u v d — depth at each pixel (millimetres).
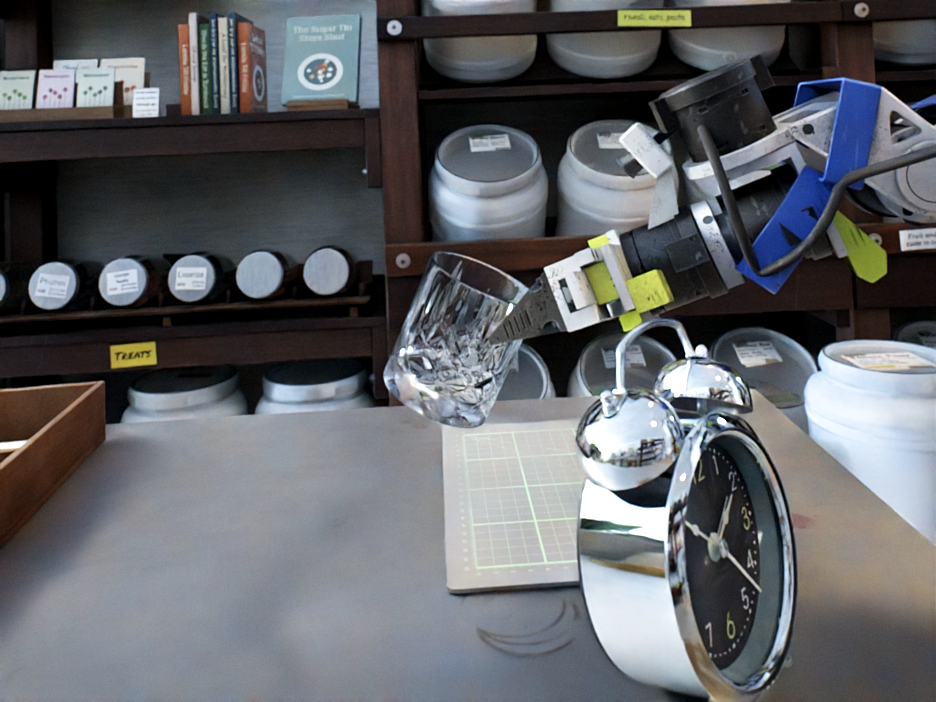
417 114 1933
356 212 2498
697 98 514
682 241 515
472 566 482
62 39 2484
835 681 385
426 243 1900
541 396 1922
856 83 498
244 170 2490
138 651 427
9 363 1892
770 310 1927
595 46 2009
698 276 521
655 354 2056
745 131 511
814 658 401
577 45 2029
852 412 1613
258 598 466
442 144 2011
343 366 2168
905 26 2031
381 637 426
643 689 382
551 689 384
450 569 480
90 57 2485
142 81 2116
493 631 427
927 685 383
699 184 1984
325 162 2500
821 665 396
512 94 1945
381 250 2498
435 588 467
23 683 409
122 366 1899
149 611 460
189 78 1954
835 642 412
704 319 2526
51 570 510
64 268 1888
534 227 1974
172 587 482
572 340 2510
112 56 2487
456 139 2052
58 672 415
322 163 2499
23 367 1893
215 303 1977
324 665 407
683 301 534
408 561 497
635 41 2011
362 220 2498
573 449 643
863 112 496
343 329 1921
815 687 382
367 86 2512
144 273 1891
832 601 445
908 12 1944
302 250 2489
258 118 1922
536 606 447
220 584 482
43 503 599
